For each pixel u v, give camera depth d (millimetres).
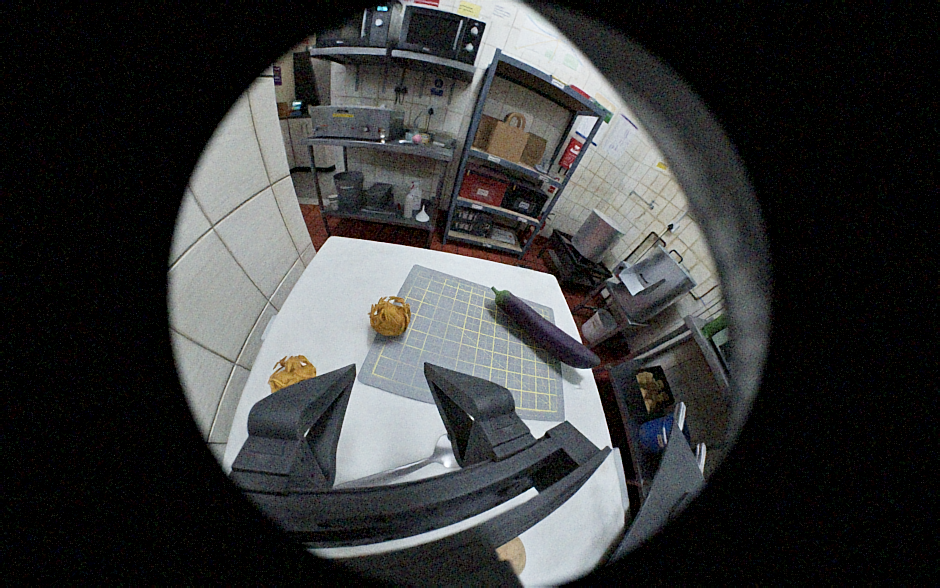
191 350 104
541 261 2120
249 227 201
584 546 102
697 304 858
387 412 174
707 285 792
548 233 2211
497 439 56
